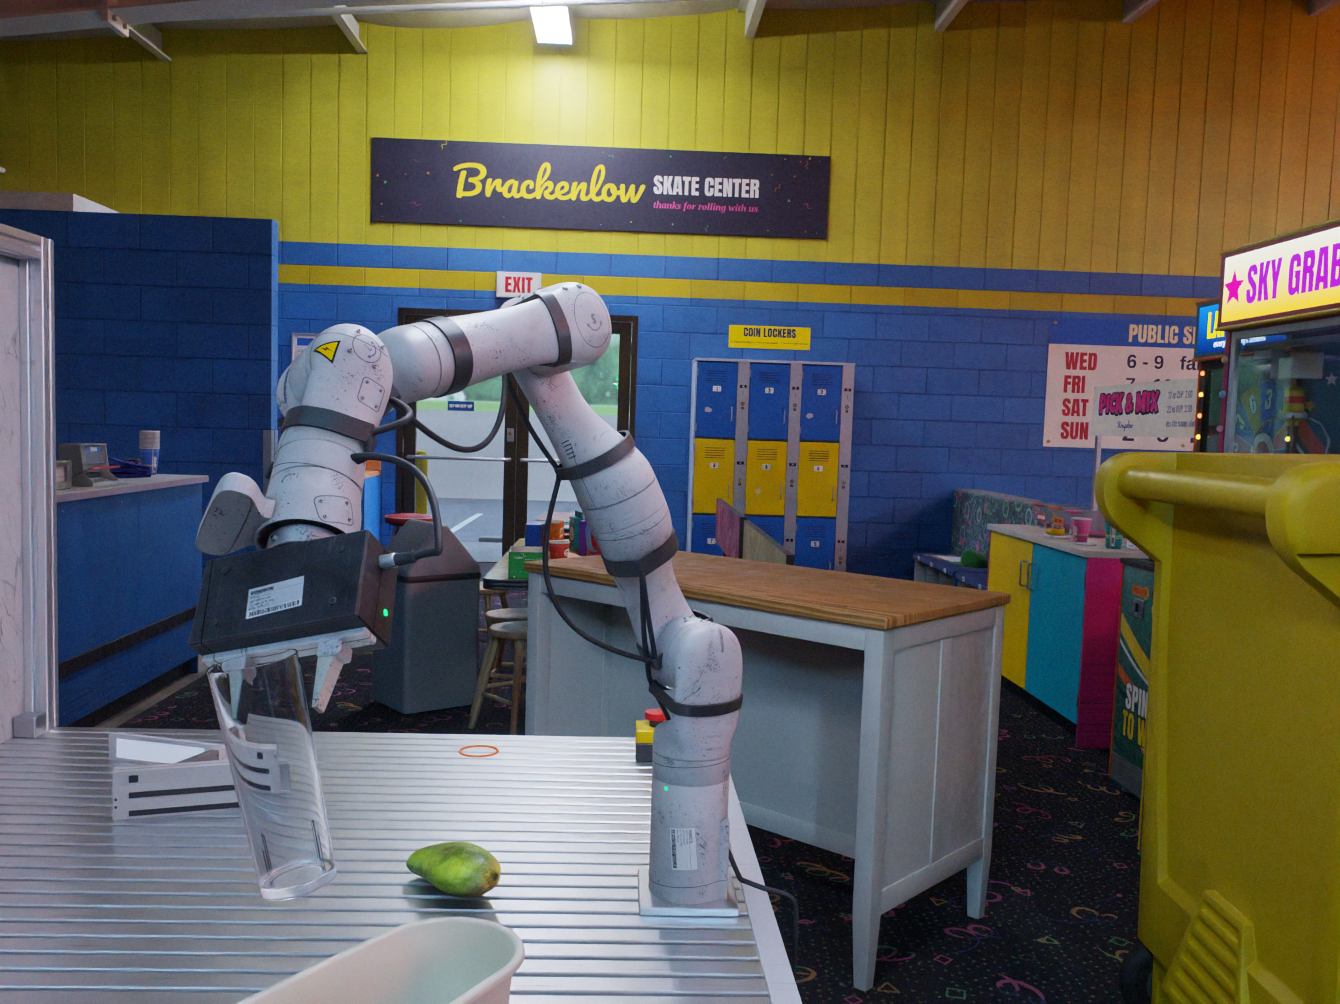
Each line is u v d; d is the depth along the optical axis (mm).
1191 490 2064
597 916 1307
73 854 1440
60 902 1299
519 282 8507
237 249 6515
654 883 1344
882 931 2992
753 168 8540
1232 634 2160
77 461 4563
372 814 1618
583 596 3247
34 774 1746
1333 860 1781
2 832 1508
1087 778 4395
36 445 1935
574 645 3499
